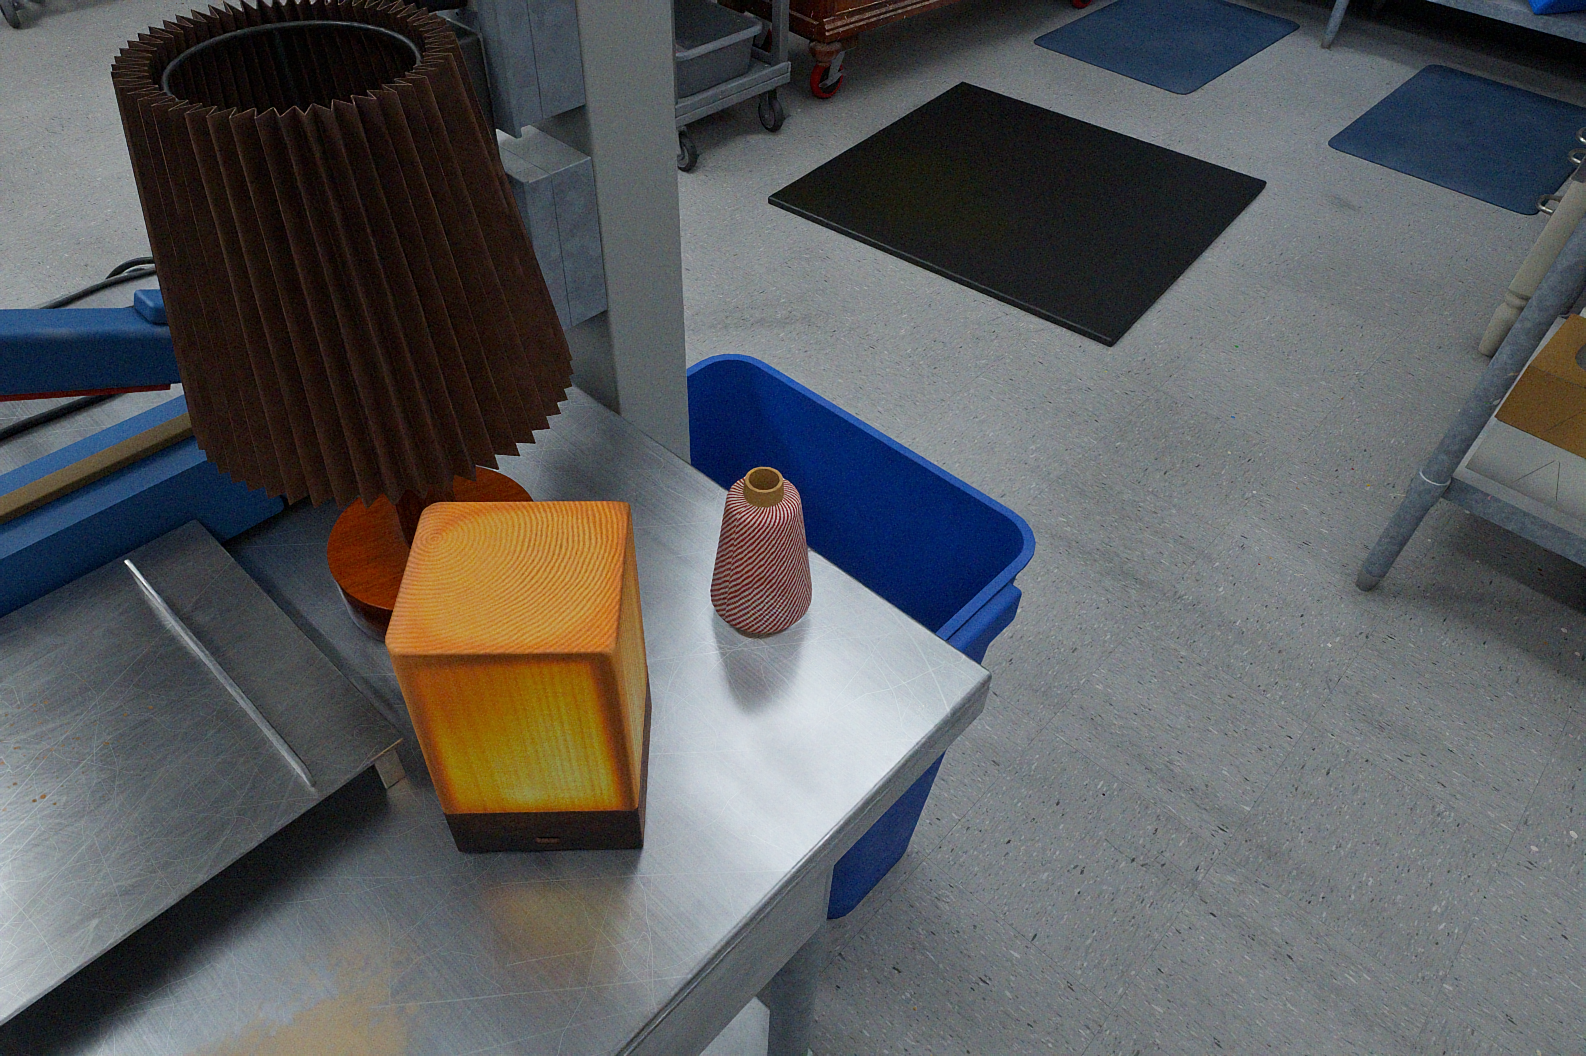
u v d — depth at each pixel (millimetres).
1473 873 1502
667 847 517
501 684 414
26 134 2895
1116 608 1828
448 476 476
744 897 501
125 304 820
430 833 518
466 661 402
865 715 576
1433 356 2397
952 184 2847
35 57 3248
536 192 612
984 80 3389
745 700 580
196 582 581
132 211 2632
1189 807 1559
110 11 3524
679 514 680
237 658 546
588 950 480
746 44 2879
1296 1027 1342
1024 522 1071
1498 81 3539
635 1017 460
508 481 643
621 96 622
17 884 457
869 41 3583
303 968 470
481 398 478
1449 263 2690
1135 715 1672
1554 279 1421
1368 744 1649
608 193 654
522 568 431
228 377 441
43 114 2983
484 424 474
